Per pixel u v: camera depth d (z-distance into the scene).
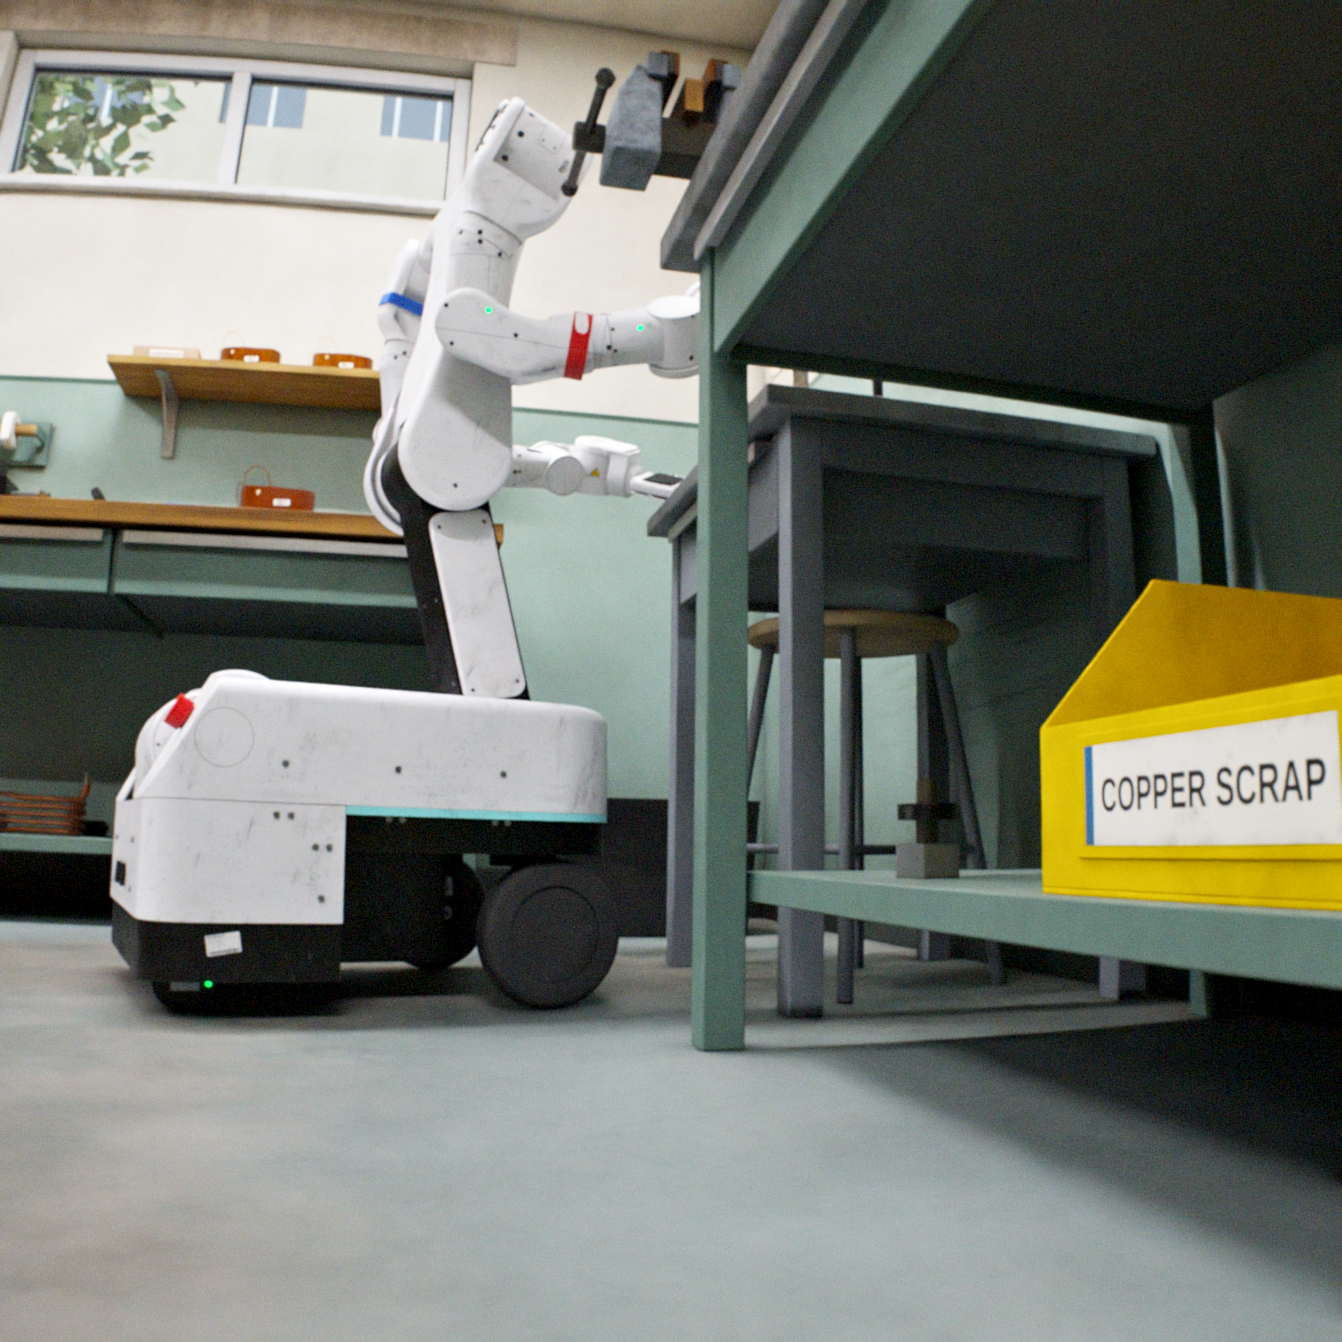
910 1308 0.487
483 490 1.589
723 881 1.173
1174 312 1.104
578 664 3.144
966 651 2.118
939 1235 0.586
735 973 1.163
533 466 2.043
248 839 1.239
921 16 0.734
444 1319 0.470
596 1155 0.751
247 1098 0.868
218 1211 0.593
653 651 3.197
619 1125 0.836
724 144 1.067
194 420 2.987
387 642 2.921
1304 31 0.666
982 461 1.531
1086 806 0.645
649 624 3.205
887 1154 0.754
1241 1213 0.589
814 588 1.449
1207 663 0.737
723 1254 0.563
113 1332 0.424
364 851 1.306
